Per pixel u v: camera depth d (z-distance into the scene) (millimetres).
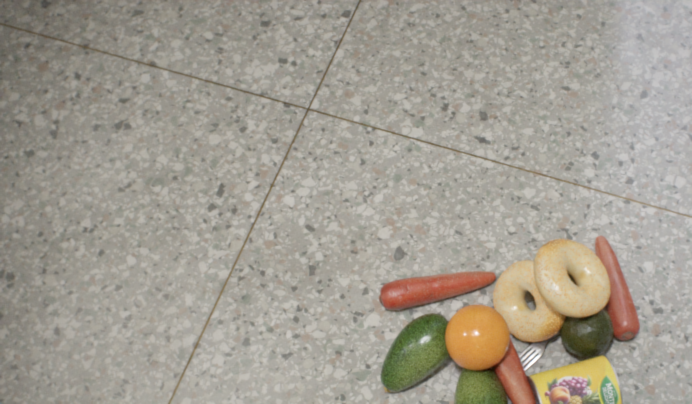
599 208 1474
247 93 1560
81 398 1334
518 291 1348
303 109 1547
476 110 1550
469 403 1260
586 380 1272
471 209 1471
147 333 1377
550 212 1470
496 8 1641
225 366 1357
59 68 1579
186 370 1354
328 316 1392
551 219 1465
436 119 1541
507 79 1577
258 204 1471
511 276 1340
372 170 1499
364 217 1463
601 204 1477
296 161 1505
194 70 1579
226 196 1476
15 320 1384
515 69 1586
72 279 1413
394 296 1364
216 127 1531
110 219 1457
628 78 1581
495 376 1305
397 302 1366
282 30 1617
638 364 1364
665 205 1477
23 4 1637
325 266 1426
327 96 1559
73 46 1599
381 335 1380
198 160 1504
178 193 1478
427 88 1568
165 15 1628
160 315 1390
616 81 1578
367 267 1426
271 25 1621
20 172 1492
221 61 1587
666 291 1414
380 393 1342
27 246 1436
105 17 1626
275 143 1519
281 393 1341
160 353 1364
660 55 1602
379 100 1556
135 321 1385
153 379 1347
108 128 1528
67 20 1622
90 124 1531
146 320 1386
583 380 1272
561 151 1518
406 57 1594
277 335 1378
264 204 1471
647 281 1421
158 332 1378
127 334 1376
